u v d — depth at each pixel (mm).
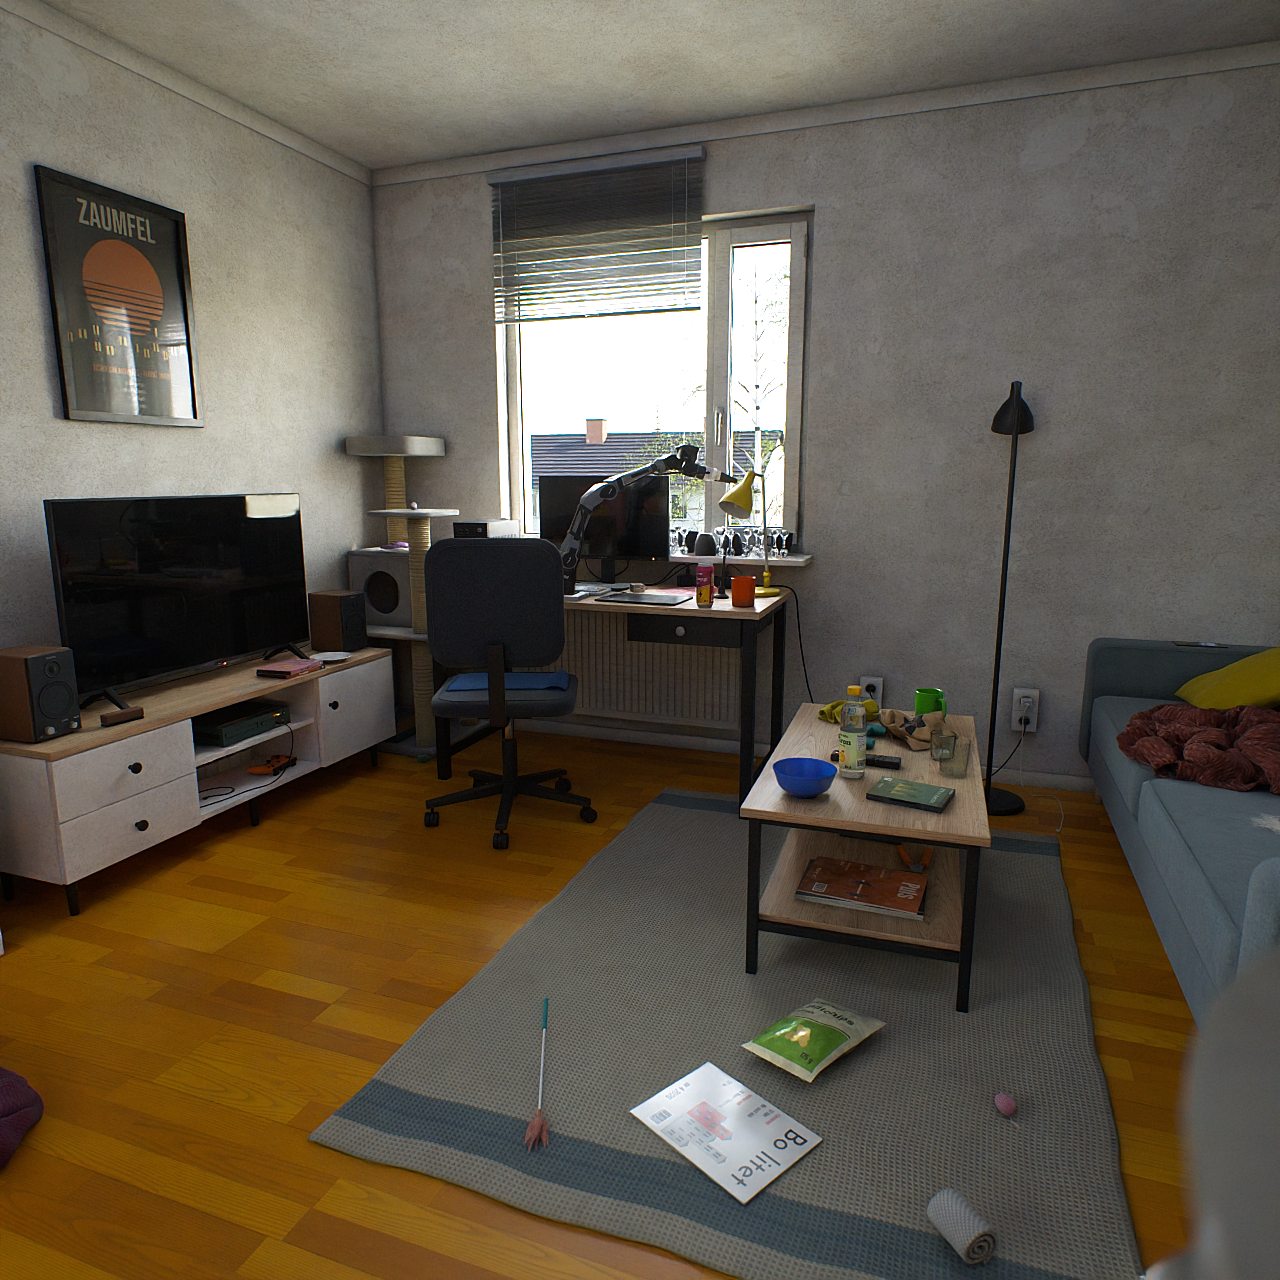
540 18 2535
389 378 3975
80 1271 1299
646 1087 1681
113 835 2375
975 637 3297
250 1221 1386
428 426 3949
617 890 2478
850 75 2900
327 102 3104
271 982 2039
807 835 2487
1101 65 2831
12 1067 1747
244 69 2851
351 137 3426
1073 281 2984
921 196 3099
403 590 3719
